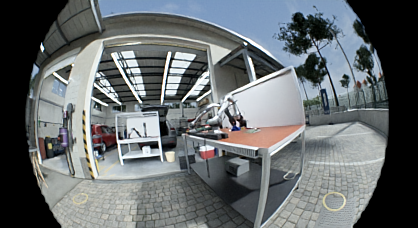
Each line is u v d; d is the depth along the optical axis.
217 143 0.707
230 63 2.730
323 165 0.876
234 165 1.271
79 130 0.964
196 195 1.154
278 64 2.260
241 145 0.528
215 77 2.555
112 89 5.970
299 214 0.403
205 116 11.012
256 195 0.739
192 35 2.376
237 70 2.993
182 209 0.864
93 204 0.429
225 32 2.678
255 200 0.672
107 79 4.502
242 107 1.776
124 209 0.645
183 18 1.955
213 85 2.640
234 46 3.143
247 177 1.127
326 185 0.491
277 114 1.168
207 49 2.769
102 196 0.679
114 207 0.598
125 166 2.039
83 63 0.956
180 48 2.626
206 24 2.297
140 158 2.884
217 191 0.936
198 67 6.012
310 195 0.543
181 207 0.900
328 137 1.814
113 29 1.277
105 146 3.312
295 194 0.696
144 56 3.782
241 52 1.871
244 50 1.702
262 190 0.397
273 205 0.533
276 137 0.543
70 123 0.819
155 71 5.809
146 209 0.770
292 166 1.341
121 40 1.534
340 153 0.789
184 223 0.646
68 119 0.784
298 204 0.532
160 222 0.613
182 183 1.499
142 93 8.209
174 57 4.439
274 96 1.184
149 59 4.190
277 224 0.431
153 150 3.193
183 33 2.249
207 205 0.937
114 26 1.272
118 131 7.876
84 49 0.885
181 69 6.114
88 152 1.065
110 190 0.901
